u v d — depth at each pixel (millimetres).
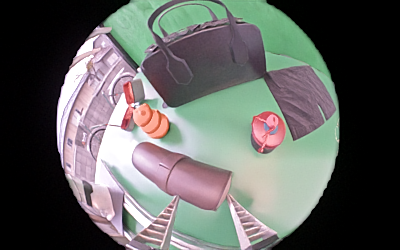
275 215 121
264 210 143
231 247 107
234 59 216
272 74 249
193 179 153
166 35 217
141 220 180
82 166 1241
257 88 275
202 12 247
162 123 283
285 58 281
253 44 177
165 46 165
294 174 148
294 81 225
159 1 165
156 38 142
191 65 223
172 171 169
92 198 150
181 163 181
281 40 228
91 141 1050
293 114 199
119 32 323
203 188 140
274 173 175
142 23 302
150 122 254
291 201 119
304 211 69
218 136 261
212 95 320
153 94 442
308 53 161
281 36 208
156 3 176
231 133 252
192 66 226
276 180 165
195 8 228
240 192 187
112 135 466
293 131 186
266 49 320
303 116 182
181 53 192
